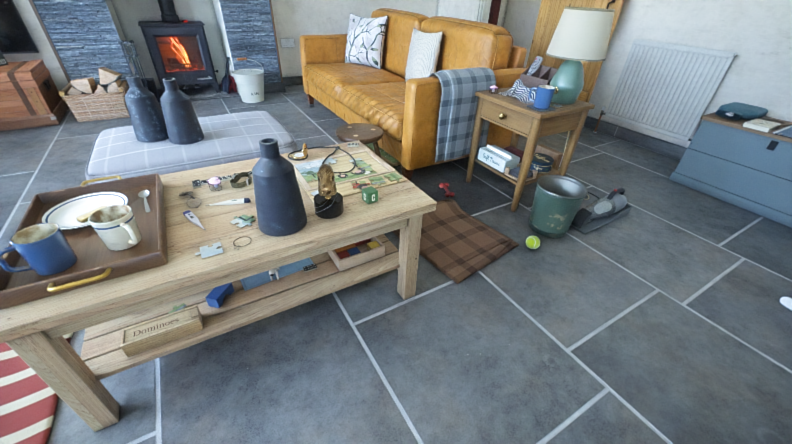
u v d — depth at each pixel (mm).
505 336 1235
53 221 922
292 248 916
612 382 1104
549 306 1361
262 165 851
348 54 3132
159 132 1448
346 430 955
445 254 1566
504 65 2116
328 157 1348
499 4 4965
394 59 2916
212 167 1261
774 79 2117
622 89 2806
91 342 976
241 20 3313
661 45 2506
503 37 2025
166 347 972
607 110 2955
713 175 2147
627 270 1561
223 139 1510
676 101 2521
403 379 1085
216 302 1078
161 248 815
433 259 1534
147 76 3580
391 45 2928
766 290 1485
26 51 2807
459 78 1840
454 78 1826
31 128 2670
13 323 675
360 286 1412
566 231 1735
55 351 763
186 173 1215
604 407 1036
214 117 1767
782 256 1689
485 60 2086
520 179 1817
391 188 1183
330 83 2659
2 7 2630
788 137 1824
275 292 1159
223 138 1518
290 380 1068
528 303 1370
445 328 1254
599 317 1324
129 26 3319
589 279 1499
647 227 1856
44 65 2842
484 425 980
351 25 3029
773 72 2113
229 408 992
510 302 1371
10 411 955
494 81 1960
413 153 1959
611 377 1118
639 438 967
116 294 746
